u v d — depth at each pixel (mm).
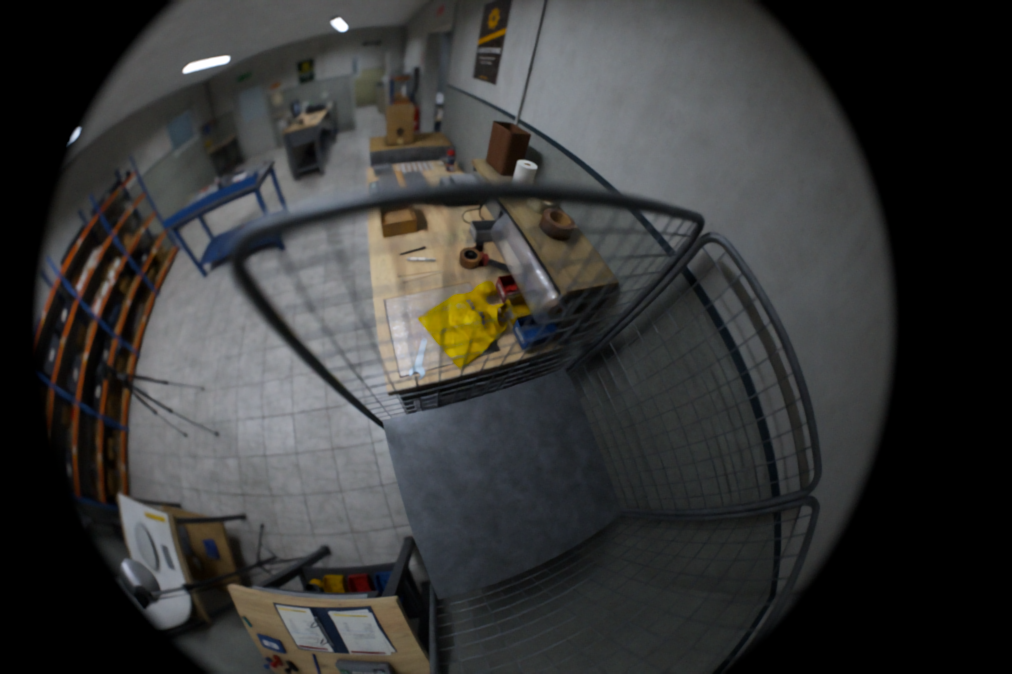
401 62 3594
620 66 374
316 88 3393
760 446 242
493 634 493
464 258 1154
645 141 443
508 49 765
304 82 3119
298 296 2022
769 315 221
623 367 734
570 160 747
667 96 309
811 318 139
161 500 618
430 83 2433
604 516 651
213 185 1498
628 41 292
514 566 552
